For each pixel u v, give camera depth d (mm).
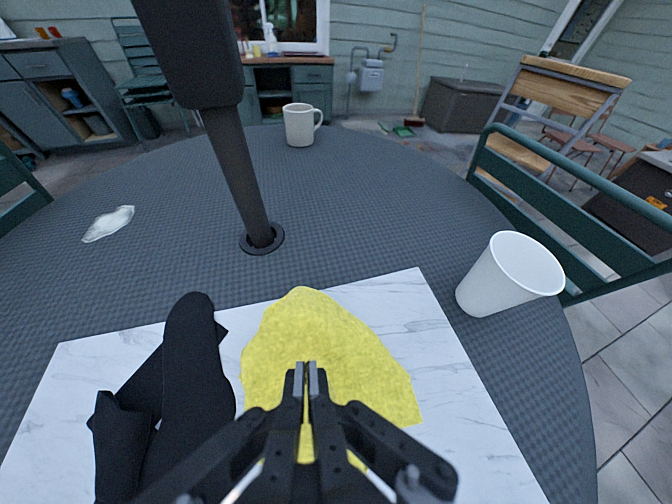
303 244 341
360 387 211
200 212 371
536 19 2278
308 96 2050
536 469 174
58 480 142
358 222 382
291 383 125
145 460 155
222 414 187
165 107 2023
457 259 344
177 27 116
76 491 140
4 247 286
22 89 1283
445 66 2517
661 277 1283
